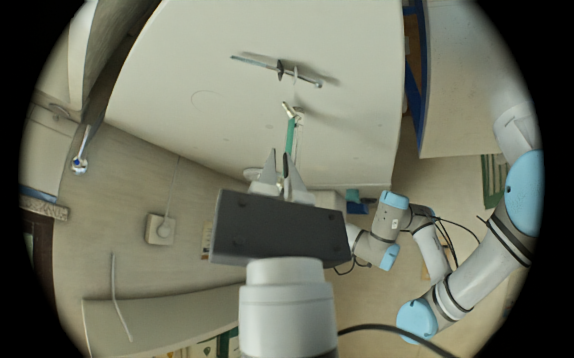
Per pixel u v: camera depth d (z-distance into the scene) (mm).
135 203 411
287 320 72
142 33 105
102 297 270
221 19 106
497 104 128
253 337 71
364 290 1038
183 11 93
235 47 137
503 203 103
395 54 115
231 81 185
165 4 83
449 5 63
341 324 1026
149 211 449
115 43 196
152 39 115
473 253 137
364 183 551
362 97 183
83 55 94
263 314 76
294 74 154
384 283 984
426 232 295
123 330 211
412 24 548
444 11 72
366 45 116
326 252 120
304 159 403
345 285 1117
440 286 167
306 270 95
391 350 767
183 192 562
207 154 443
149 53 132
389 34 99
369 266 337
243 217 111
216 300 531
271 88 193
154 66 152
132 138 401
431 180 995
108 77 305
